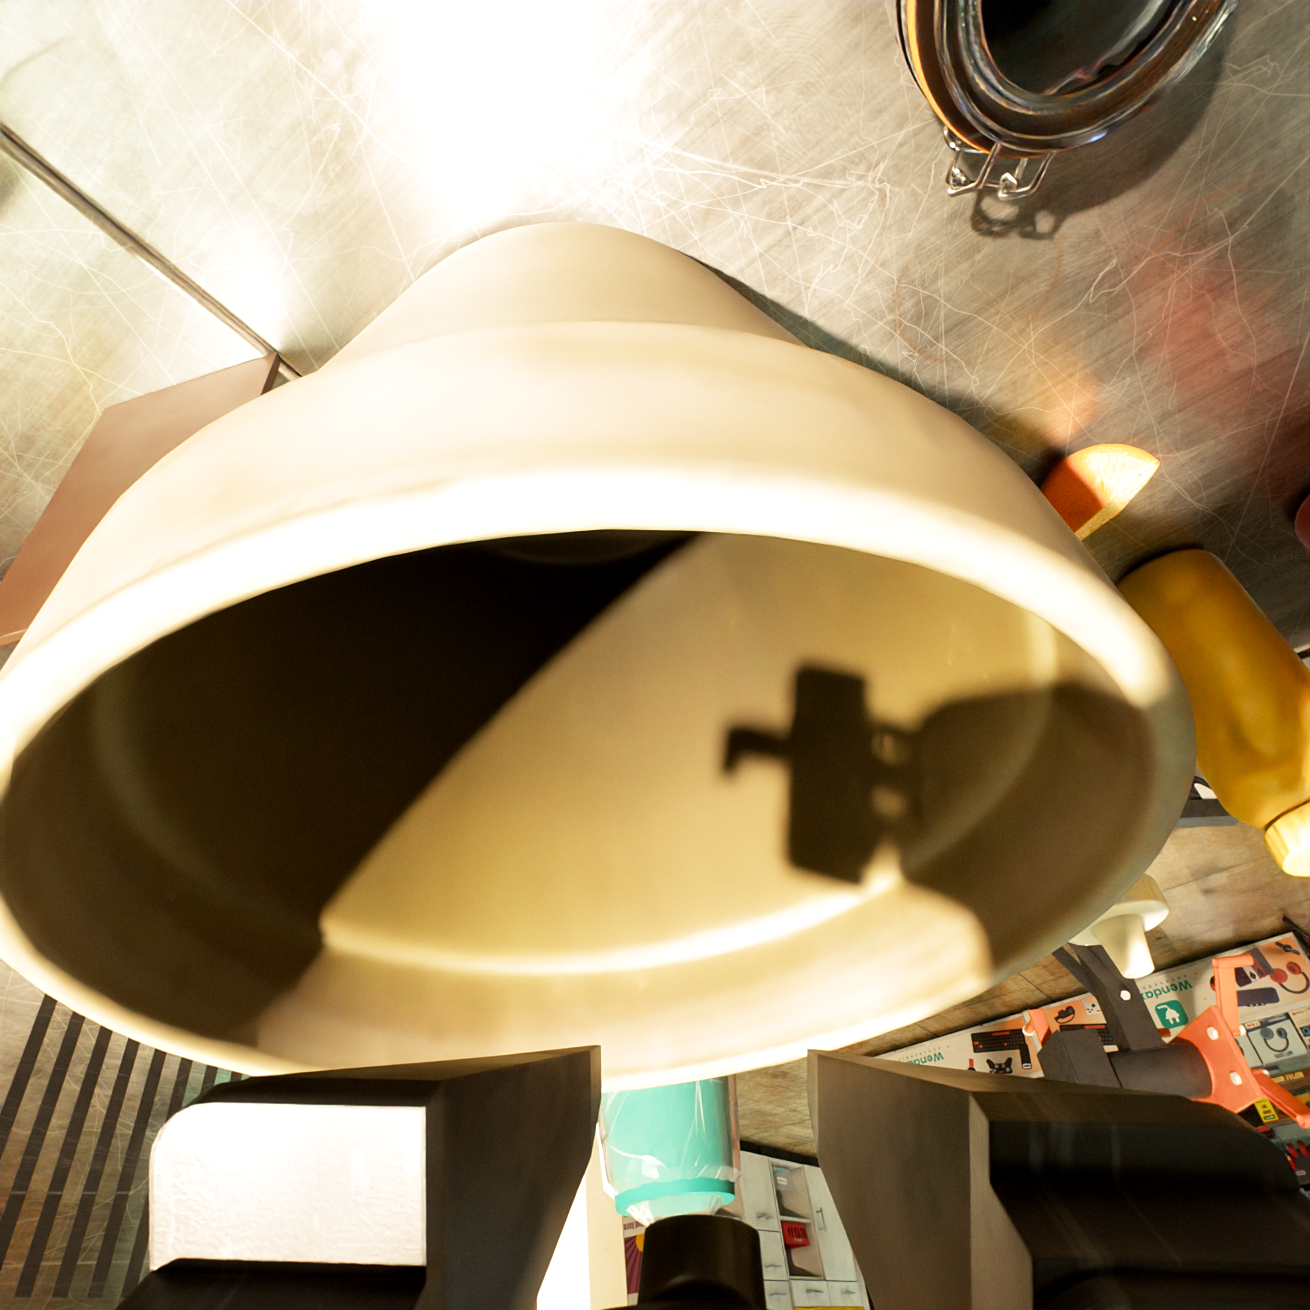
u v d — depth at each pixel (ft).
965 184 0.749
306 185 0.849
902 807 0.879
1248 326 1.075
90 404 1.000
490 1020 0.921
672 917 0.997
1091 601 0.396
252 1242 0.281
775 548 1.060
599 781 1.080
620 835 1.049
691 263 0.797
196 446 0.420
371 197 0.863
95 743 0.585
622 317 0.516
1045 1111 0.273
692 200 0.896
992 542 0.363
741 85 0.821
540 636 1.160
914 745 0.866
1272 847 1.140
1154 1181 0.265
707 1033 0.931
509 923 0.975
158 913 0.689
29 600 0.772
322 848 0.868
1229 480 1.266
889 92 0.838
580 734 1.107
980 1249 0.277
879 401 0.419
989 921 0.783
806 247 0.945
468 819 1.008
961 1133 0.294
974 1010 12.601
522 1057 0.411
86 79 0.767
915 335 1.039
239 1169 0.281
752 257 0.947
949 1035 13.102
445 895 0.955
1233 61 0.848
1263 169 0.930
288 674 0.850
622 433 0.341
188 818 0.715
